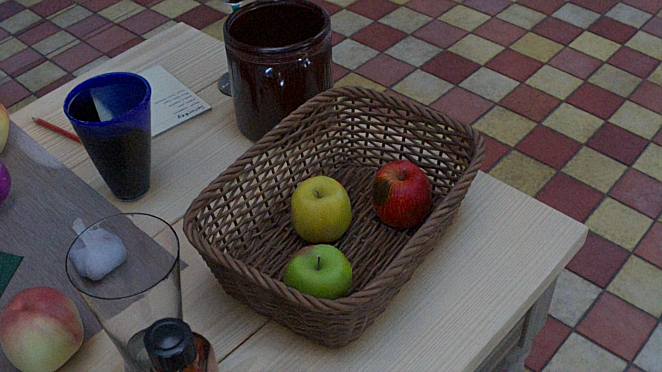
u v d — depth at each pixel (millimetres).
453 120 798
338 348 697
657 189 1981
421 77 2423
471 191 858
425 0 2821
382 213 790
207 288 763
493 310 727
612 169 2052
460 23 2681
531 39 2587
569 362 1578
